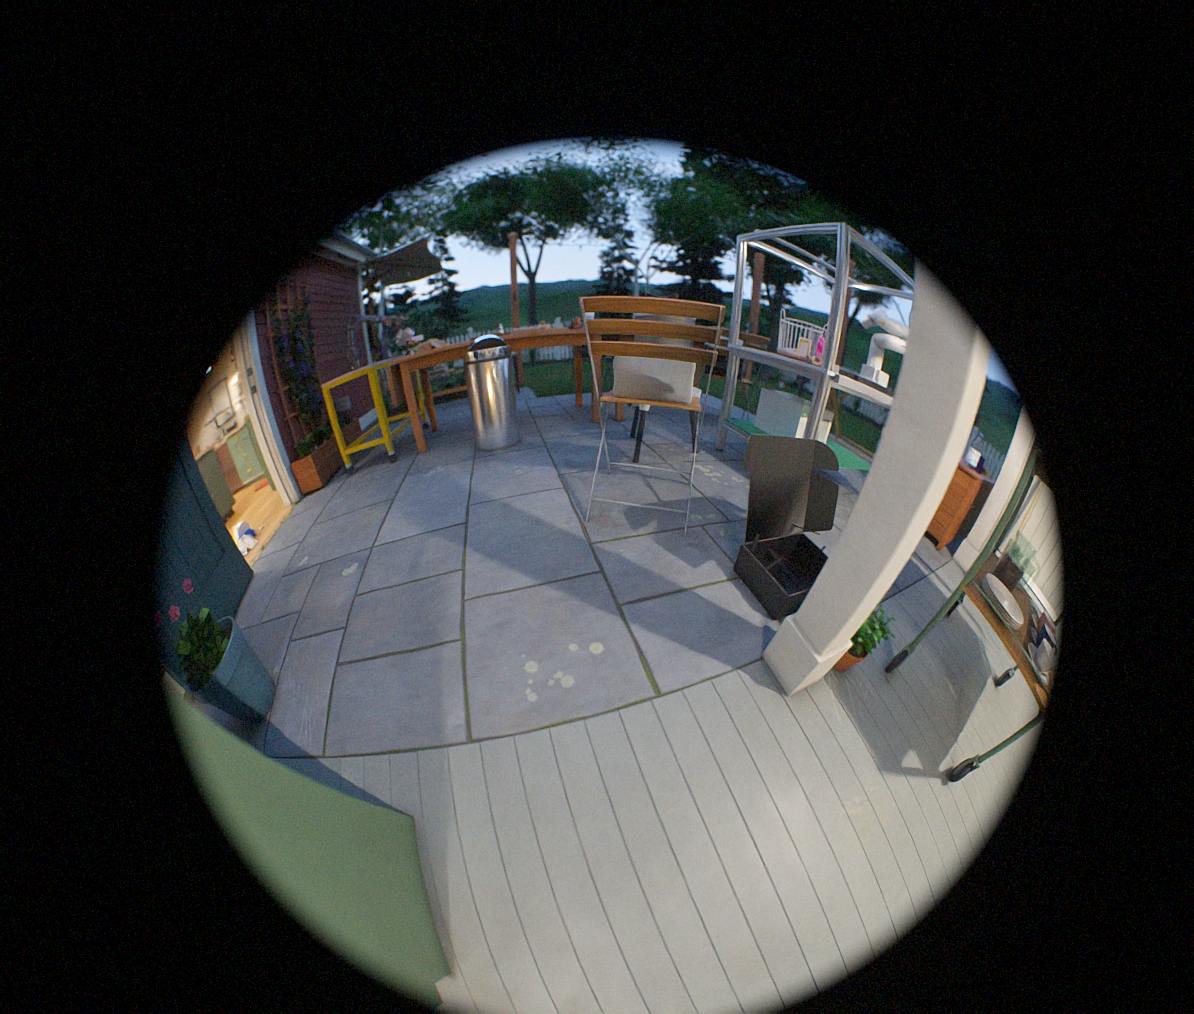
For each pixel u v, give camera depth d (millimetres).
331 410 1421
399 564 1066
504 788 570
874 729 621
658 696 743
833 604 553
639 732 674
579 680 767
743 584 1010
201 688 318
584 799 564
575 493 1412
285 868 125
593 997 238
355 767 542
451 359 1571
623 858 475
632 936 350
